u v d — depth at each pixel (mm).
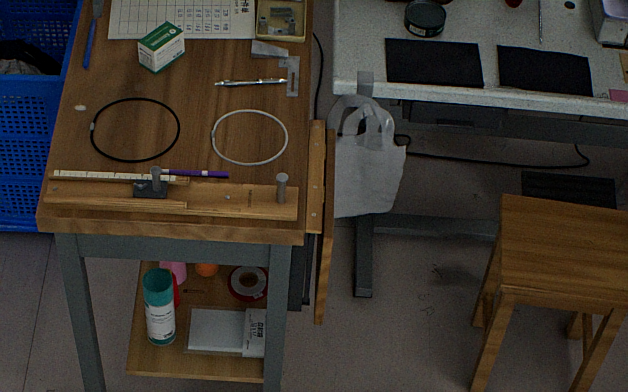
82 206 2076
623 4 2227
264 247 2169
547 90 2208
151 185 2077
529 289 2351
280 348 2447
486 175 3090
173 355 2590
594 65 2254
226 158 2139
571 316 2794
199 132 2179
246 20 2339
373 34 2290
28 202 2891
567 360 2792
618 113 2214
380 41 2280
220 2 2368
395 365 2786
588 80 2222
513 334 2830
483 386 2714
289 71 2260
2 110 2608
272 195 2082
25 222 2962
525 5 2344
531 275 2366
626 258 2390
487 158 3121
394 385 2758
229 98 2224
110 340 2826
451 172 3094
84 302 2355
